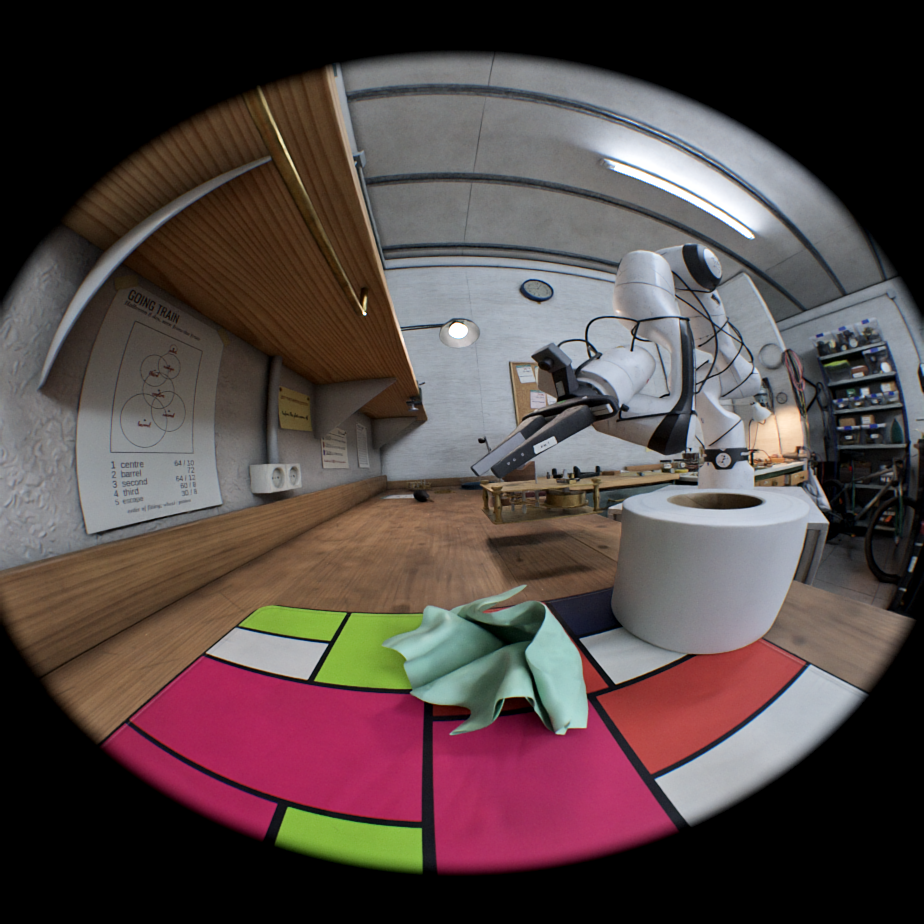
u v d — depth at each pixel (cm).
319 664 12.2
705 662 7.9
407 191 76.4
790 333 124.3
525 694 6.5
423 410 114.5
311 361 48.1
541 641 9.2
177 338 19.0
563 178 61.6
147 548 14.1
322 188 9.3
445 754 5.5
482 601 13.4
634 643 12.4
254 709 6.3
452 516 63.6
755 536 8.2
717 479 44.5
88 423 9.1
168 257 9.4
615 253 124.7
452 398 144.5
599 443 149.7
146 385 16.1
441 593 24.6
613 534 38.2
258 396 39.8
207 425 27.3
